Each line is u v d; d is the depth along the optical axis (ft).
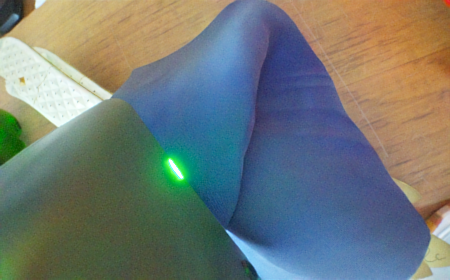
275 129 0.309
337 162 0.278
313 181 0.263
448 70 0.353
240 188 0.268
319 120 0.316
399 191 0.269
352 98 0.395
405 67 0.373
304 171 0.269
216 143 0.263
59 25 0.579
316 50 0.413
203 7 0.470
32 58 0.365
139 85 0.377
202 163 0.262
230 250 0.192
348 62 0.398
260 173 0.269
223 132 0.264
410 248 0.225
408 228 0.235
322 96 0.345
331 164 0.275
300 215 0.252
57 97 0.341
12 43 0.389
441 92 0.356
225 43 0.338
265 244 0.266
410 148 0.368
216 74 0.311
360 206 0.248
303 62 0.392
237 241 0.386
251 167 0.273
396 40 0.377
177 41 0.481
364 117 0.389
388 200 0.255
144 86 0.369
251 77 0.289
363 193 0.257
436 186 0.354
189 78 0.343
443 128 0.354
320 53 0.411
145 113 0.311
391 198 0.258
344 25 0.401
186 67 0.376
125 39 0.516
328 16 0.409
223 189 0.253
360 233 0.236
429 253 0.244
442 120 0.354
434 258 0.242
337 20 0.404
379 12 0.385
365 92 0.390
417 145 0.365
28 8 4.290
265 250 0.273
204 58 0.358
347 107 0.397
